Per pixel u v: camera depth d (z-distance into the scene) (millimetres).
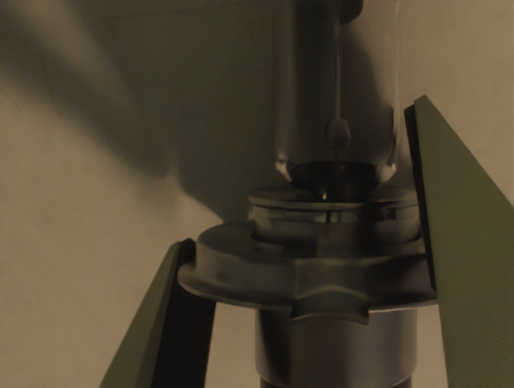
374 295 85
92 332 130
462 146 85
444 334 65
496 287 65
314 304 81
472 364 61
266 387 99
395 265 86
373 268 85
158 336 98
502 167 122
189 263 105
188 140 120
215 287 90
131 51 115
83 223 124
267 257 86
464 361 62
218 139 120
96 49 115
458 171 81
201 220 124
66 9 113
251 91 117
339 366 93
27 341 131
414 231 100
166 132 119
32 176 121
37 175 121
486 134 120
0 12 113
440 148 87
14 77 116
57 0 112
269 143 120
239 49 115
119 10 113
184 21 114
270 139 120
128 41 114
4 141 119
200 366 99
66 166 121
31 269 126
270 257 86
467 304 66
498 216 72
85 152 120
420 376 134
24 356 132
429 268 77
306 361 94
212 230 104
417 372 134
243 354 132
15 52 115
